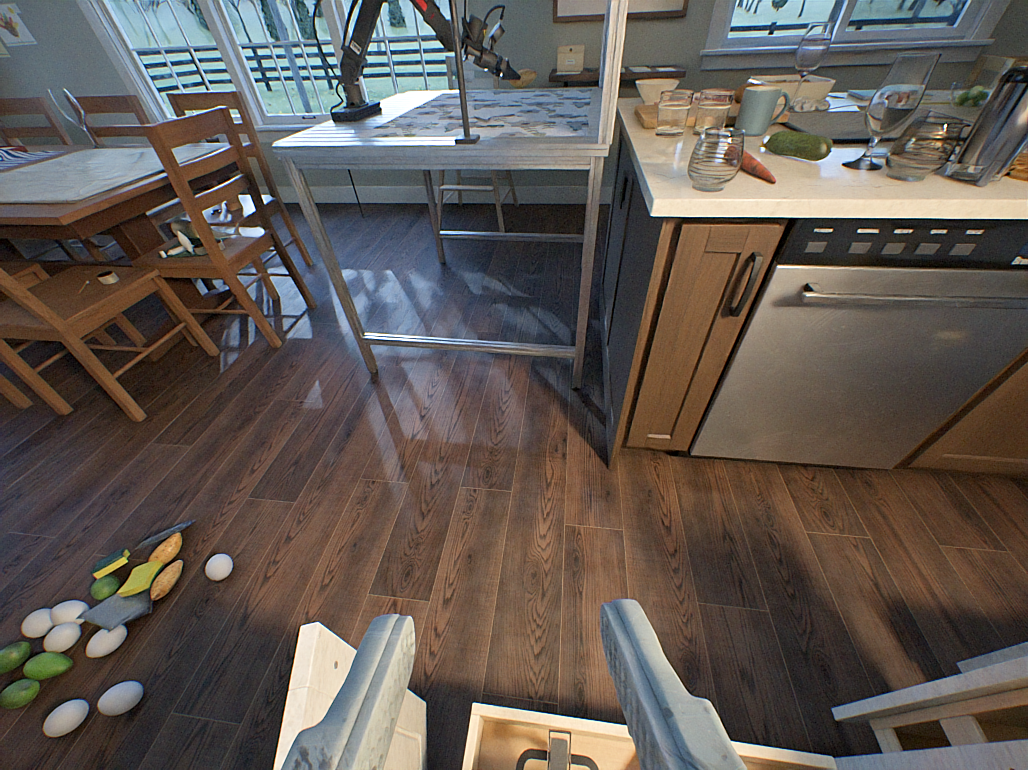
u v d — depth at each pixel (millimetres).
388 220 3184
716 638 985
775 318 880
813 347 921
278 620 1051
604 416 1543
